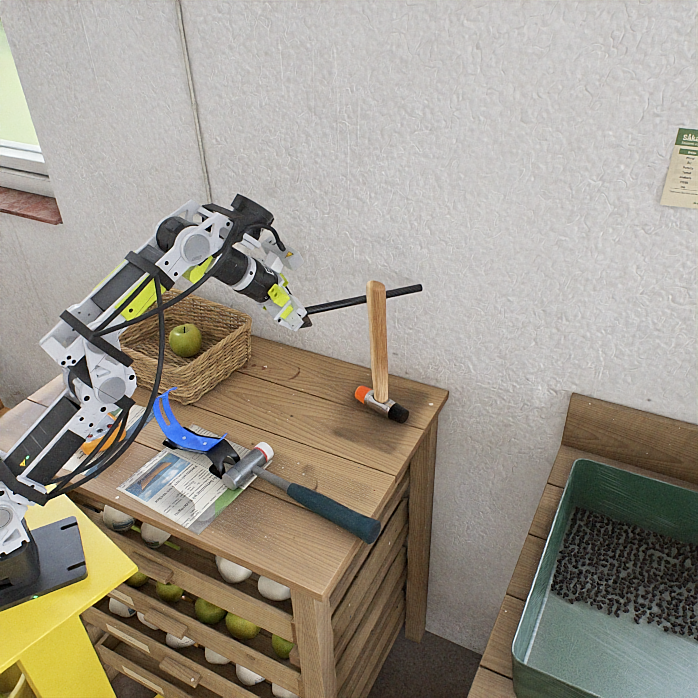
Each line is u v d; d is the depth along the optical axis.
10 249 1.868
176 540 1.372
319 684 1.174
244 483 1.181
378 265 1.298
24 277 1.911
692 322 1.066
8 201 1.781
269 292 1.061
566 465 1.247
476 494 1.512
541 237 1.109
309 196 1.287
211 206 1.011
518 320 1.216
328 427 1.297
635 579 1.037
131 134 1.419
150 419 1.333
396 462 1.213
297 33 1.119
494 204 1.117
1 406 2.198
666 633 0.962
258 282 1.056
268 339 1.563
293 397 1.377
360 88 1.119
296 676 1.243
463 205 1.145
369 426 1.296
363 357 1.449
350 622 1.413
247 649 1.291
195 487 1.177
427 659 1.838
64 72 1.414
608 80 0.938
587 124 0.982
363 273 1.326
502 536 1.546
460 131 1.078
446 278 1.240
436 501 1.590
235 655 1.317
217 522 1.112
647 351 1.129
